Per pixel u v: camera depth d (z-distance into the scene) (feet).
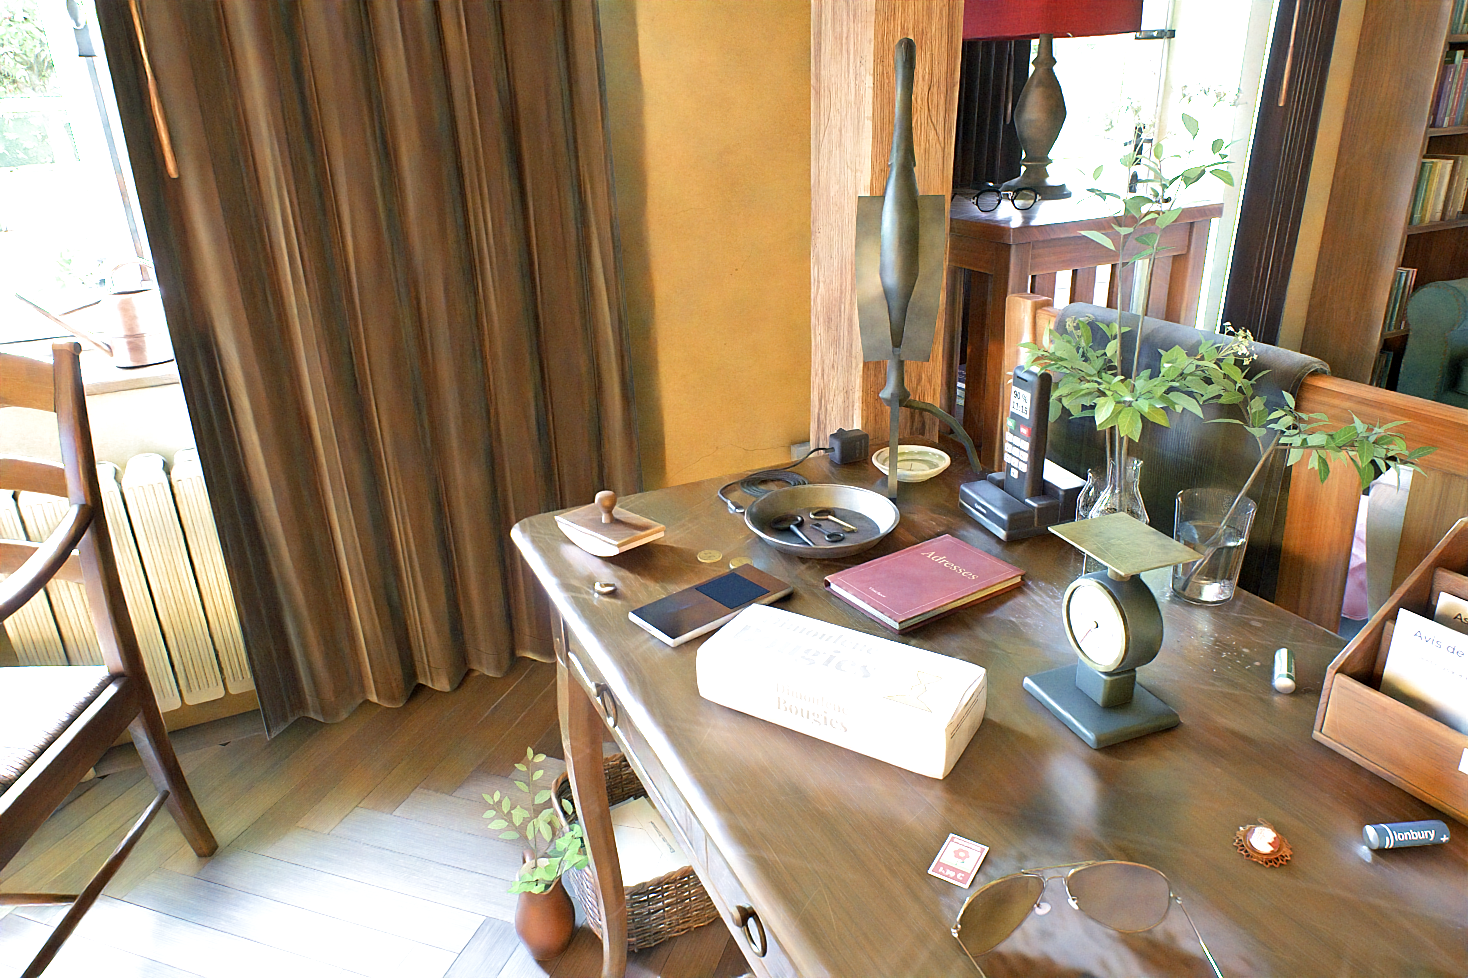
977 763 2.353
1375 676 2.382
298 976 4.897
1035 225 5.366
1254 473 2.954
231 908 5.326
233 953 5.044
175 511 6.069
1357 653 2.326
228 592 6.360
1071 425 4.742
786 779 2.323
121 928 5.224
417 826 5.871
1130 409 2.575
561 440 6.968
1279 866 2.018
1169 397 2.922
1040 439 3.426
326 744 6.647
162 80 5.236
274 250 5.776
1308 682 2.611
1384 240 9.785
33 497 5.711
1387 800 2.186
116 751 6.659
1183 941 1.854
